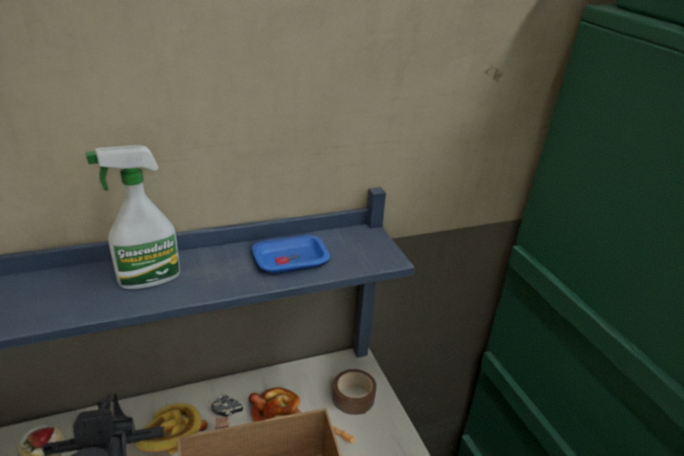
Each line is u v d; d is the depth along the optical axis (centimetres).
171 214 111.2
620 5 109.2
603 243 117.1
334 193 121.6
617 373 119.4
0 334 91.2
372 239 120.4
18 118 93.0
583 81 115.8
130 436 93.2
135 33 91.7
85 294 100.2
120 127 98.9
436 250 141.6
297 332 140.8
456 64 114.5
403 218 132.1
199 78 98.8
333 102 109.8
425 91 115.4
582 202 120.7
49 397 125.8
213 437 109.0
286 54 101.6
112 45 91.6
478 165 131.0
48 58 89.7
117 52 92.4
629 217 110.0
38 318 94.6
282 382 138.4
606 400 123.7
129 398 132.3
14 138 94.4
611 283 116.8
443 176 129.3
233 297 101.6
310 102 108.2
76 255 106.1
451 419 186.6
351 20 102.3
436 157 125.6
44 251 104.0
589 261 121.5
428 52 110.9
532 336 144.0
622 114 108.1
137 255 97.9
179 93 99.0
